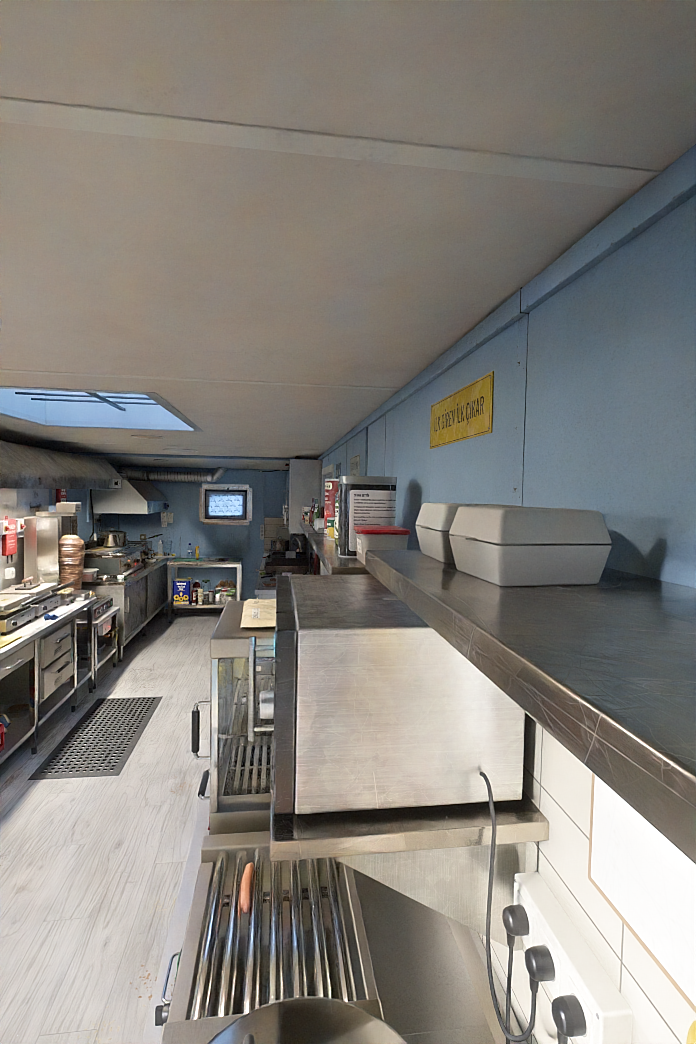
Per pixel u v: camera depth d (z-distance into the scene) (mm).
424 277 850
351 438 2999
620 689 242
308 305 989
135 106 481
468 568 571
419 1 373
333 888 1088
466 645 372
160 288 919
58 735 3878
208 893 1106
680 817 174
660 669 271
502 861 850
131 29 400
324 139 517
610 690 240
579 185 591
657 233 581
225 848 1197
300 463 4958
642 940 573
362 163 558
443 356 1285
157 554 7549
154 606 6864
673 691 241
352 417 2468
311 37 404
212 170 576
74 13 388
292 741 761
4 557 4407
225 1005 836
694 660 287
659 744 189
